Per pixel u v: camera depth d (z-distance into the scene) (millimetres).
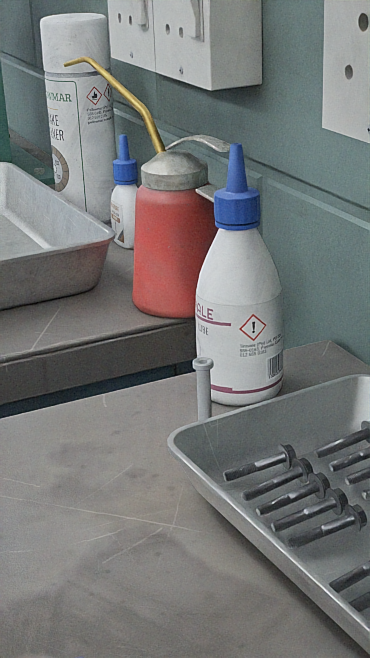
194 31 725
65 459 583
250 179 800
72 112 950
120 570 485
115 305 800
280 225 771
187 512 528
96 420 625
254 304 605
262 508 496
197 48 739
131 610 457
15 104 1414
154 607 458
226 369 622
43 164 1205
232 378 624
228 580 474
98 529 517
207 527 515
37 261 783
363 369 677
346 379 577
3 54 1425
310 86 690
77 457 584
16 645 439
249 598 462
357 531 481
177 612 455
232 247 602
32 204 976
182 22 754
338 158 676
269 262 612
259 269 605
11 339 746
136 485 554
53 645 438
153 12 799
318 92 682
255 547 497
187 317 770
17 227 995
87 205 987
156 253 756
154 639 439
